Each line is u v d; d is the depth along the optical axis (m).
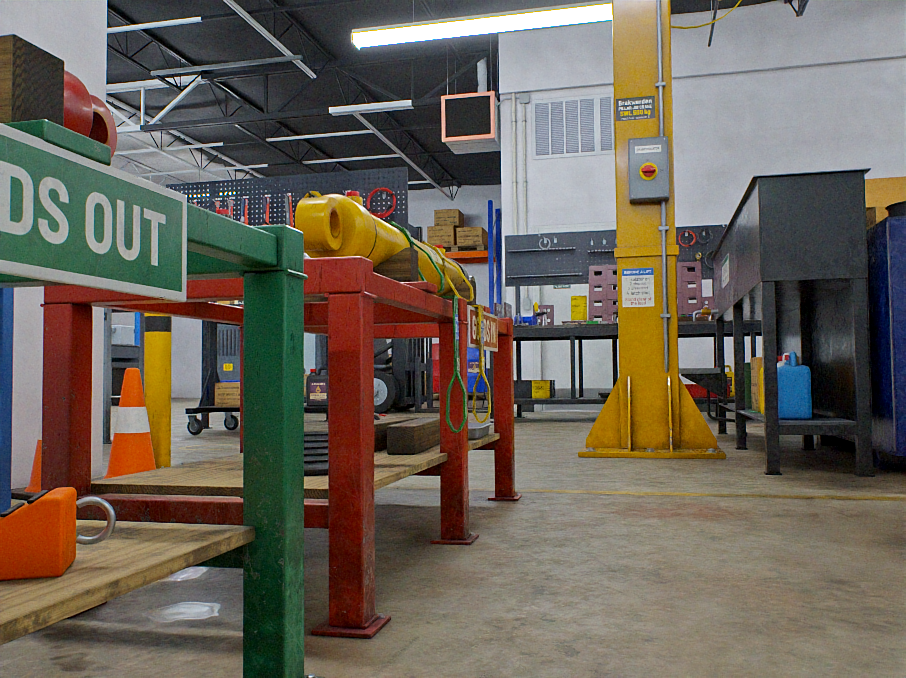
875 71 8.645
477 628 1.298
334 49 10.010
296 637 1.036
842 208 3.221
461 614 1.376
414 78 10.934
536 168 9.451
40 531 0.758
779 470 3.238
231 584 1.594
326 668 1.125
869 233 3.344
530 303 9.399
